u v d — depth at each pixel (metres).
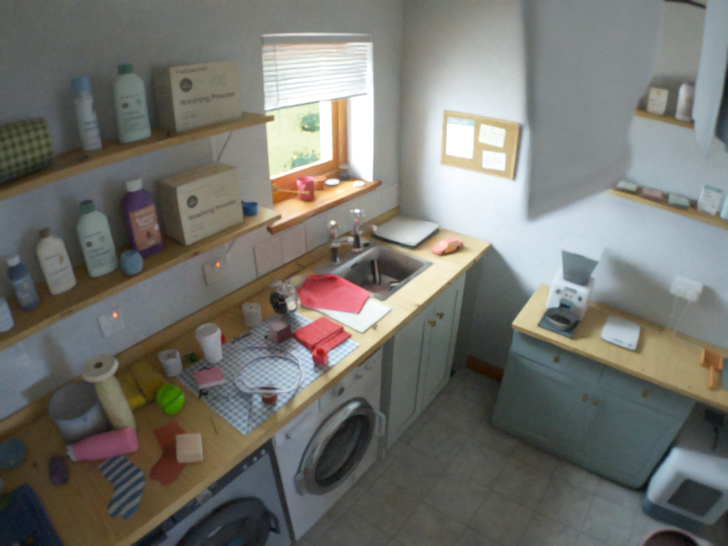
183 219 1.257
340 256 2.146
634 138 1.618
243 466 1.236
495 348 2.548
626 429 1.715
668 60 1.388
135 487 0.987
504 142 2.008
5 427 1.059
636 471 1.744
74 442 1.042
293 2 1.508
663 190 1.615
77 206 1.134
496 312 2.447
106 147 1.050
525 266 2.217
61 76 0.966
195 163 1.431
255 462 1.284
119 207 1.251
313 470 1.494
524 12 0.091
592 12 0.106
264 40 1.477
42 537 0.776
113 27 1.030
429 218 2.495
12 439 1.038
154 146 1.052
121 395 1.076
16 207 0.980
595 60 0.114
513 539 1.673
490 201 2.205
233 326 1.642
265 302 1.791
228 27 1.336
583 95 0.114
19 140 0.798
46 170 0.884
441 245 2.172
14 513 0.801
